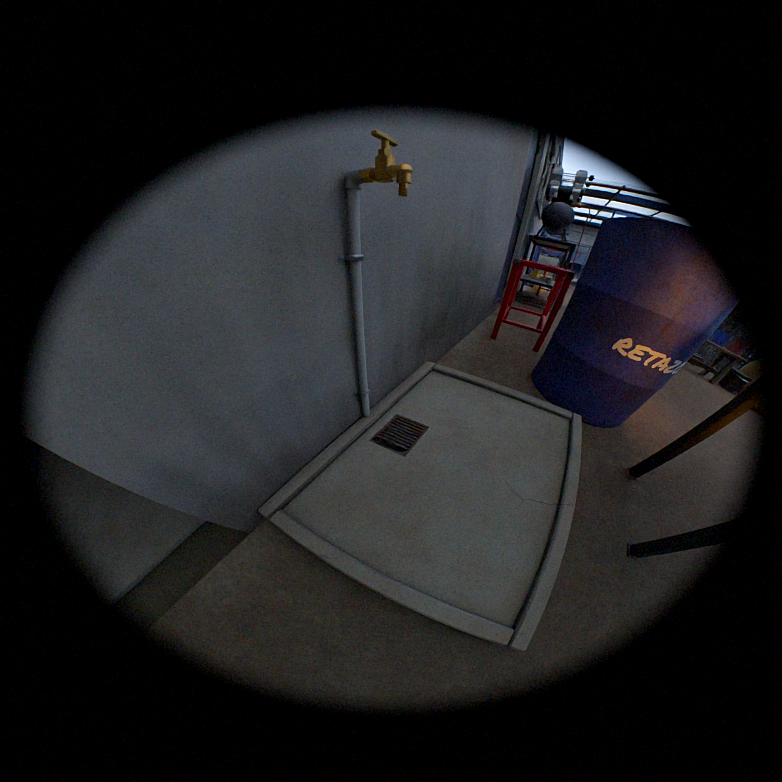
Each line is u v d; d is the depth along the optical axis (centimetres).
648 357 51.0
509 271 199.8
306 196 20.7
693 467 60.4
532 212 153.7
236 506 41.0
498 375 106.1
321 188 21.2
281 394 40.1
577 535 47.7
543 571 36.2
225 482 36.3
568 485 52.8
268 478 47.2
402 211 36.2
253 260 22.2
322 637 30.5
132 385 17.5
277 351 34.5
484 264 101.6
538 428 72.3
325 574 42.4
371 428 71.1
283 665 24.3
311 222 24.4
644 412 89.3
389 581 36.5
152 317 16.3
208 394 27.2
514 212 102.3
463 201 51.1
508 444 67.0
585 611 31.3
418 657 27.7
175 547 42.0
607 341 58.8
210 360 25.2
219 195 13.5
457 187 44.1
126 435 18.5
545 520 47.5
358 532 46.6
